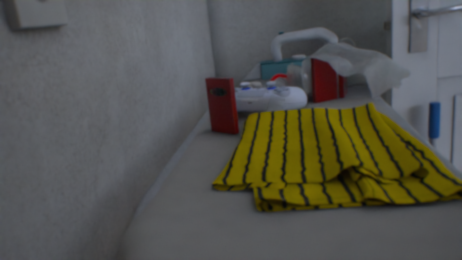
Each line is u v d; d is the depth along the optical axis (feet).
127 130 1.889
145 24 2.231
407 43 3.234
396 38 3.220
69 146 1.392
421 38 3.209
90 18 1.605
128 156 1.880
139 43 2.121
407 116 3.405
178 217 1.353
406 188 1.339
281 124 2.152
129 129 1.913
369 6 3.869
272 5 3.993
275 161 1.670
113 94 1.767
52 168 1.285
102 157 1.625
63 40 1.400
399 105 3.376
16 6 1.115
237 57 4.194
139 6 2.158
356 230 1.158
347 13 3.915
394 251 1.043
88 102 1.543
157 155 2.279
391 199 1.269
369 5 3.866
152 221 1.325
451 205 1.223
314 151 1.717
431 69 3.297
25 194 1.149
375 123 1.929
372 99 2.601
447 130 3.483
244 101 2.453
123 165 1.819
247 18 4.064
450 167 1.495
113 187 1.704
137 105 2.034
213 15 4.103
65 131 1.373
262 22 4.054
